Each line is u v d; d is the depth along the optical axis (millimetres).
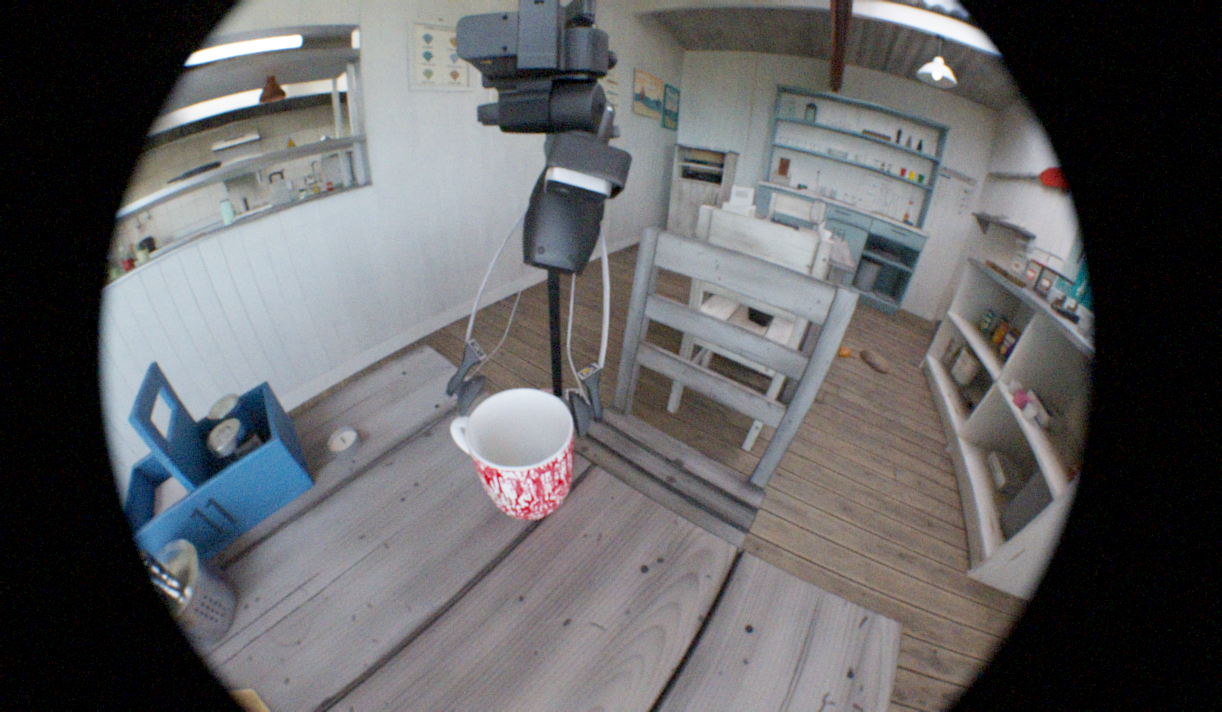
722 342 597
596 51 197
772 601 203
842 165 2610
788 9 1620
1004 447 913
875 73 1923
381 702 125
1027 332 726
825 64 2185
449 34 1181
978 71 1015
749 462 1223
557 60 196
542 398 279
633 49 2313
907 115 1813
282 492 227
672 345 1924
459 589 210
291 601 163
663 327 2093
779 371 540
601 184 186
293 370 1255
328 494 258
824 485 1104
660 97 2905
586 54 196
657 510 282
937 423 1346
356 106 1105
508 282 2352
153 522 108
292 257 1097
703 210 937
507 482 218
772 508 1040
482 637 181
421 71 1189
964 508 868
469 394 239
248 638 121
